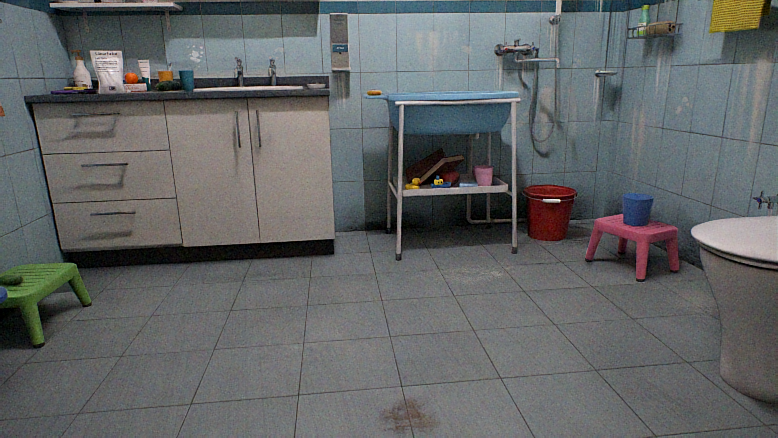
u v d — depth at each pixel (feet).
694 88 7.659
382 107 9.385
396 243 9.185
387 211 9.639
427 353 5.532
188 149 7.771
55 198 7.742
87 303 6.829
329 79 9.148
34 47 7.577
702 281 7.269
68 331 6.182
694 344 5.605
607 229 7.702
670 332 5.872
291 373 5.211
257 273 7.901
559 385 4.923
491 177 8.728
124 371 5.304
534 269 7.842
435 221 10.092
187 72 8.432
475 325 6.127
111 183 7.776
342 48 8.768
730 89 6.970
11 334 6.135
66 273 6.400
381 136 9.524
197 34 8.707
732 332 4.685
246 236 8.231
